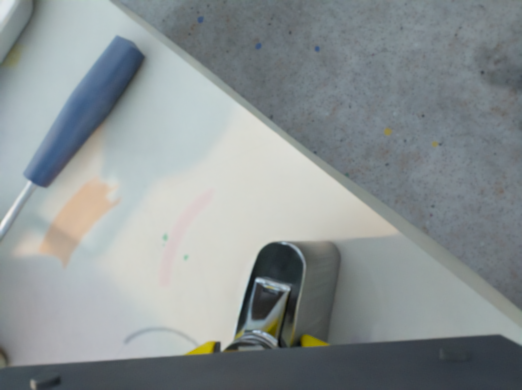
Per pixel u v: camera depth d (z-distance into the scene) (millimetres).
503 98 954
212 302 291
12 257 340
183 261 300
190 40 1183
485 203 947
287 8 1113
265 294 184
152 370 111
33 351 328
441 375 96
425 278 256
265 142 290
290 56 1100
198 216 299
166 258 303
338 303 268
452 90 985
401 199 996
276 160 287
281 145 287
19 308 334
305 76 1084
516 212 929
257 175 290
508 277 923
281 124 1091
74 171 331
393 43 1031
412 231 286
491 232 939
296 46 1097
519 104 944
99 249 319
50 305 327
